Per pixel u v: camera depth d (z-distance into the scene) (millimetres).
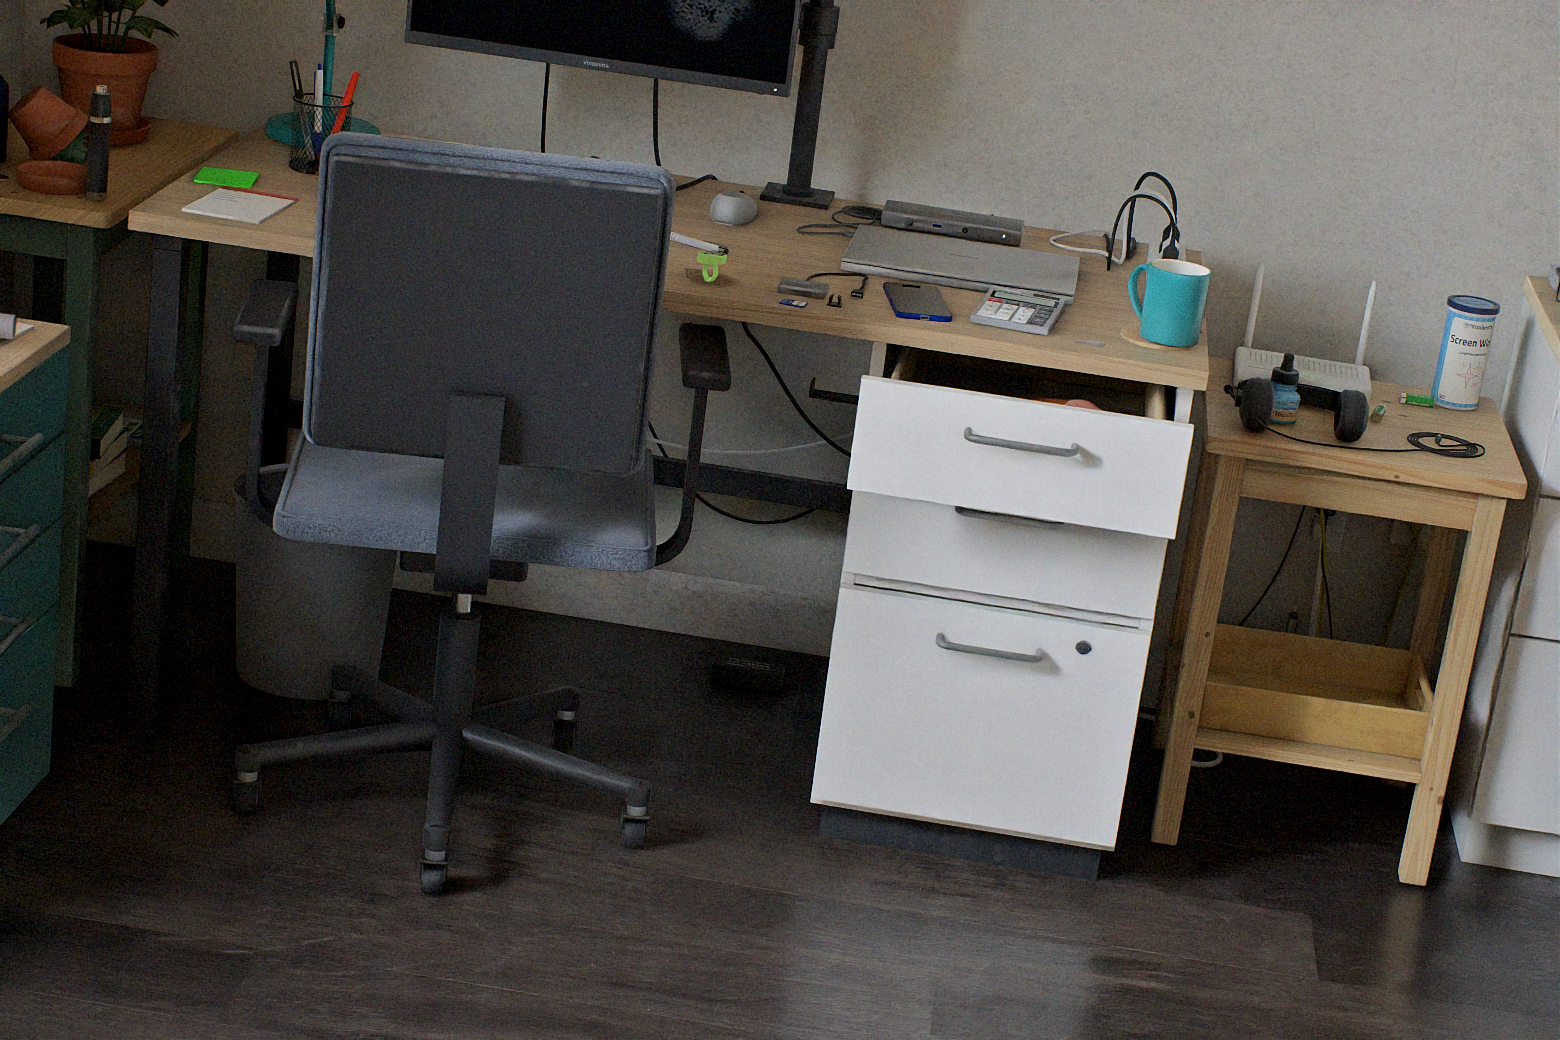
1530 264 4351
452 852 3843
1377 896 4062
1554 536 3995
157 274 3861
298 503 3638
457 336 3476
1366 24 4275
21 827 3763
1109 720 3873
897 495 3647
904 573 3846
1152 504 3611
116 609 4488
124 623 4440
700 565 4650
